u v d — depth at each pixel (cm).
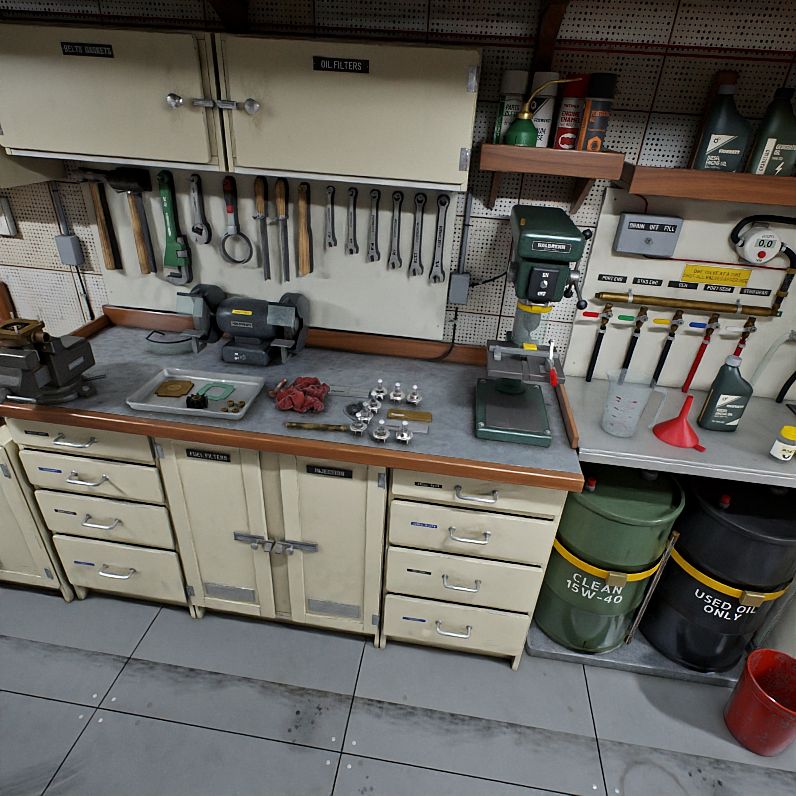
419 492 139.3
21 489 160.4
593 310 160.6
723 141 119.8
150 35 118.0
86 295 184.5
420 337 171.7
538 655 178.7
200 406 140.0
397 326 170.8
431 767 147.9
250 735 152.6
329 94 118.9
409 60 113.5
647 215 141.5
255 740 151.4
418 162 123.5
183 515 156.6
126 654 171.9
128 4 138.9
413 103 117.5
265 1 134.4
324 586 164.8
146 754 146.6
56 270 182.5
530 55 132.4
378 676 170.3
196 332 159.4
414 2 130.3
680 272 151.5
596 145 122.6
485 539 141.6
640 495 160.3
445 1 129.3
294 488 144.9
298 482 144.3
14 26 120.9
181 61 119.7
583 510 157.3
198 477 148.6
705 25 124.7
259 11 135.7
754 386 165.7
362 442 132.3
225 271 169.5
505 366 127.8
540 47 125.6
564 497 135.7
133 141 130.2
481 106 139.5
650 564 161.8
